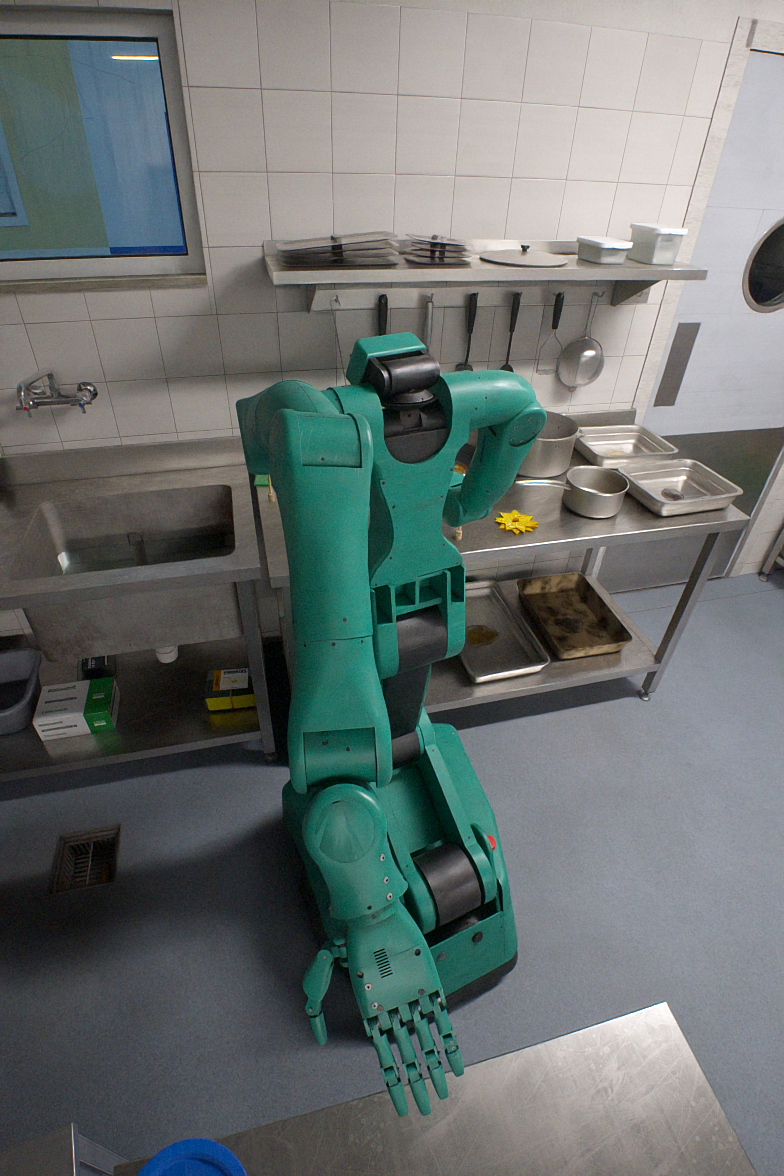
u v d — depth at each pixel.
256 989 1.477
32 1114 1.253
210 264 1.609
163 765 2.018
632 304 1.979
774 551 2.892
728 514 1.780
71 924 1.587
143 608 1.569
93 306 1.600
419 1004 0.521
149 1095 1.292
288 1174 0.597
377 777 0.537
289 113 1.444
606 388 2.157
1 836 1.786
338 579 0.540
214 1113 1.271
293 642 1.658
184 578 1.463
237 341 1.751
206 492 1.861
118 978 1.485
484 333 1.920
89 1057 1.345
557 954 1.560
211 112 1.405
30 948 1.533
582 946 1.577
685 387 2.237
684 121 1.664
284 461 0.543
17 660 2.017
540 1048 0.694
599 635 2.292
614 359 2.092
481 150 1.594
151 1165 0.463
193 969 1.510
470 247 1.741
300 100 1.433
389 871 0.517
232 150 1.463
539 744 2.130
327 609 0.537
